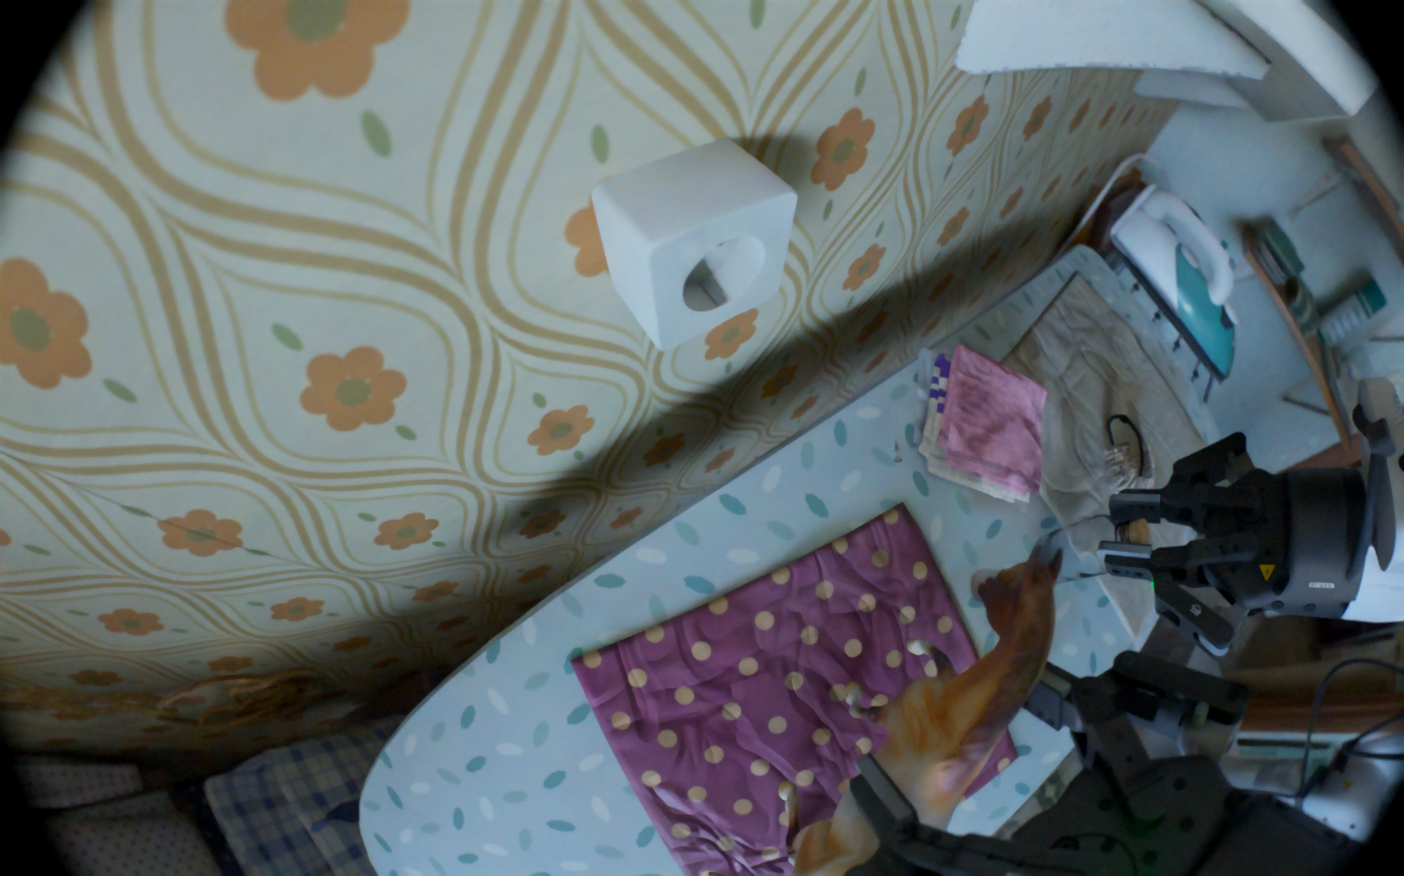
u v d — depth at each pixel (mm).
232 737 310
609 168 146
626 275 172
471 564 374
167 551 107
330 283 108
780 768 230
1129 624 247
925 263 402
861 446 302
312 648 294
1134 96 280
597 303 209
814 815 217
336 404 148
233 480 126
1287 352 395
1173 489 163
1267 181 275
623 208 143
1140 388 327
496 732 234
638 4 90
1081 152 361
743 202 144
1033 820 74
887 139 207
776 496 290
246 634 203
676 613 265
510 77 93
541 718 239
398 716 457
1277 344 419
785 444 304
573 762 230
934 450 291
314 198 82
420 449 210
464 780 220
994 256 521
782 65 136
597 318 218
